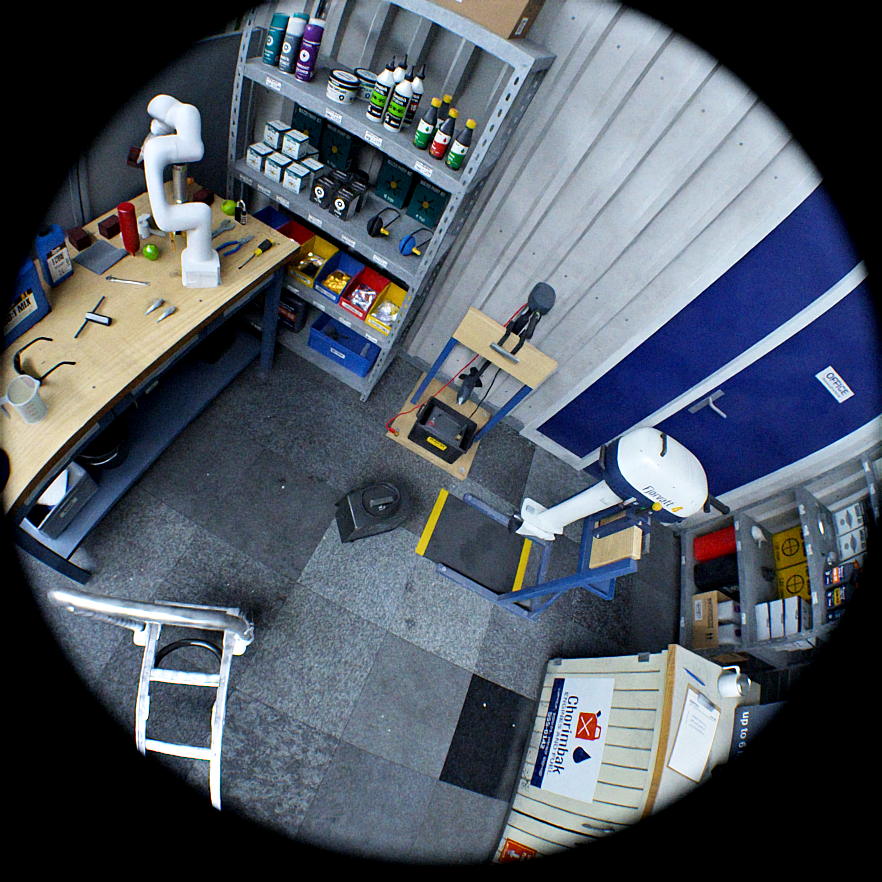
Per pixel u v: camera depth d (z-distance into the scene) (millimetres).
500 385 2628
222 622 687
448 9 971
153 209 1042
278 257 1531
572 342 2189
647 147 1409
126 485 1499
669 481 1202
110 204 1321
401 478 2277
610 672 1599
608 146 1486
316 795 1370
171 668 1403
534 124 1499
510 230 1892
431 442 2305
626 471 1260
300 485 2016
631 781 1176
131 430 1610
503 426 2822
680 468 1220
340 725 1551
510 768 1711
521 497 2568
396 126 1312
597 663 1692
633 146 1436
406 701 1705
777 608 2013
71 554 1297
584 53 1256
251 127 1794
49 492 1322
